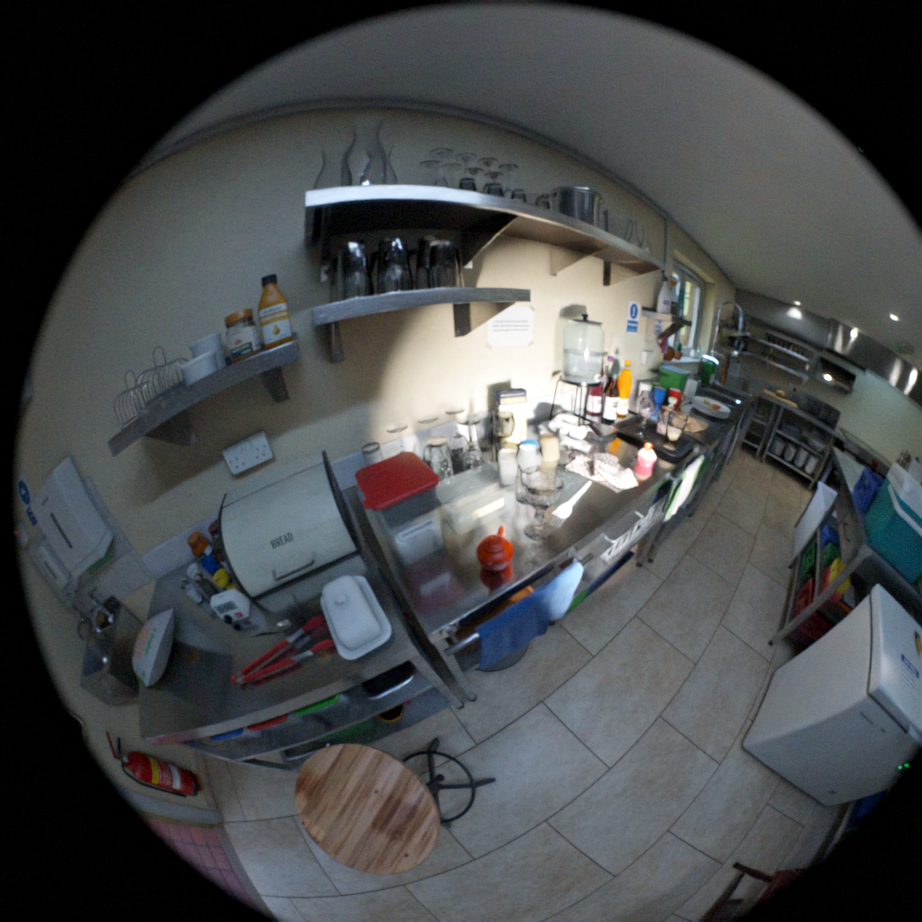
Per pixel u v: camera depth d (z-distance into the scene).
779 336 2.179
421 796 0.272
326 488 0.580
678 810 0.457
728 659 1.019
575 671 1.132
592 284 1.025
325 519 0.562
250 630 0.405
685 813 0.431
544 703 1.014
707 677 0.974
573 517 0.722
